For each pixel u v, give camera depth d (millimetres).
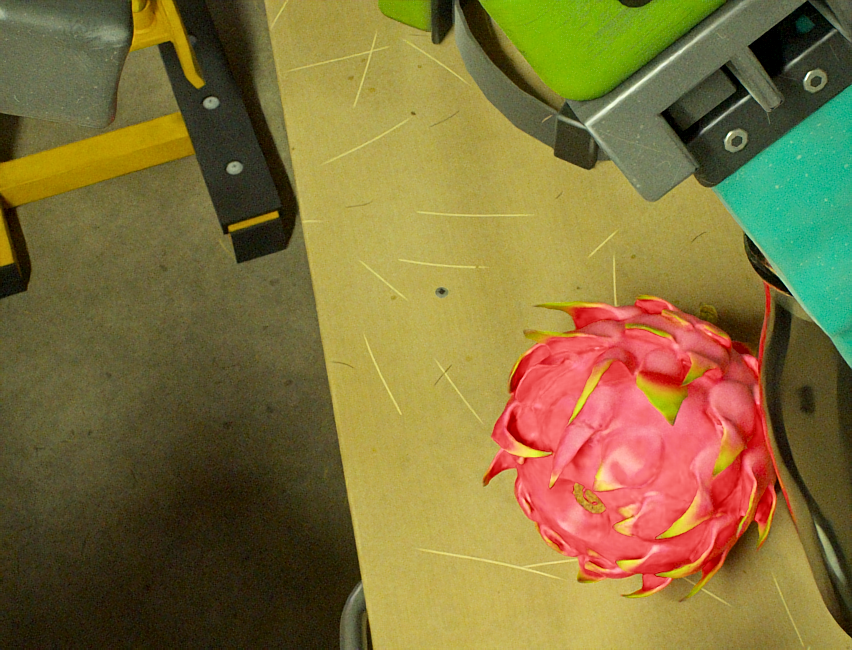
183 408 1748
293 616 1626
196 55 1912
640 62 271
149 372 1772
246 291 1816
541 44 265
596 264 742
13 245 1859
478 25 815
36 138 1936
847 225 312
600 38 266
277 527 1674
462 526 683
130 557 1667
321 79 803
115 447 1729
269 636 1617
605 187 763
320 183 773
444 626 662
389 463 699
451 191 766
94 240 1861
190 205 1878
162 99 1956
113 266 1842
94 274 1838
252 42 1991
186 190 1888
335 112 793
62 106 310
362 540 682
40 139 1935
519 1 260
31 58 302
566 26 264
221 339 1788
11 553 1676
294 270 1827
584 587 667
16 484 1714
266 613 1629
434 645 658
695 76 274
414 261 748
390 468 698
